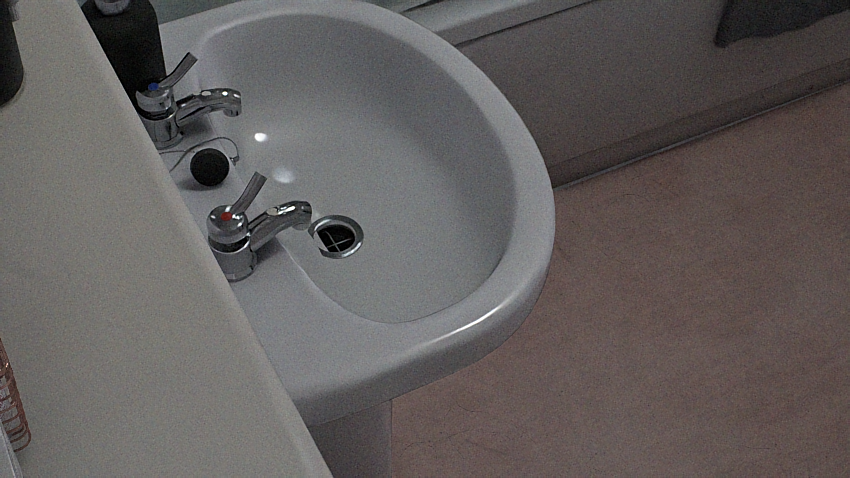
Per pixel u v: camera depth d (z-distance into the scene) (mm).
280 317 1170
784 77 2469
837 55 2501
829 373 2152
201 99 1303
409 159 1478
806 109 2597
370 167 1488
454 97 1410
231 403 820
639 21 2124
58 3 1089
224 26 1451
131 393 823
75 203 934
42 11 1081
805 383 2137
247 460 792
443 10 1947
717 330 2207
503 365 2144
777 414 2093
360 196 1464
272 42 1483
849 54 2524
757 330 2210
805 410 2100
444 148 1445
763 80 2436
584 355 2163
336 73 1506
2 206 930
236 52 1470
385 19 1464
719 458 2033
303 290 1192
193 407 818
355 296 1363
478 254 1360
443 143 1445
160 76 1334
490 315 1179
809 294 2268
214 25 1449
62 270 891
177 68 1281
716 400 2109
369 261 1400
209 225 1158
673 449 2042
